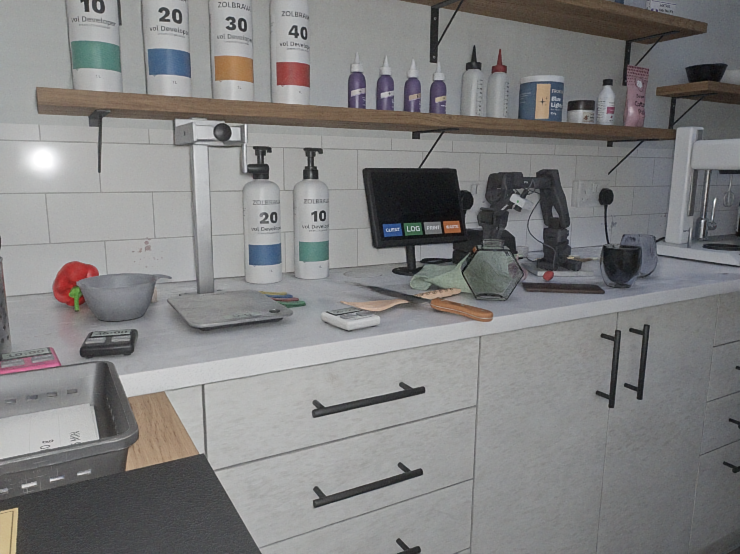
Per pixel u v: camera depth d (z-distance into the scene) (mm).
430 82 1532
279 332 897
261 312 948
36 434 517
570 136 1687
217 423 821
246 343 839
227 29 1104
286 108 1142
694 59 2064
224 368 771
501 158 1687
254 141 1317
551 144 1786
